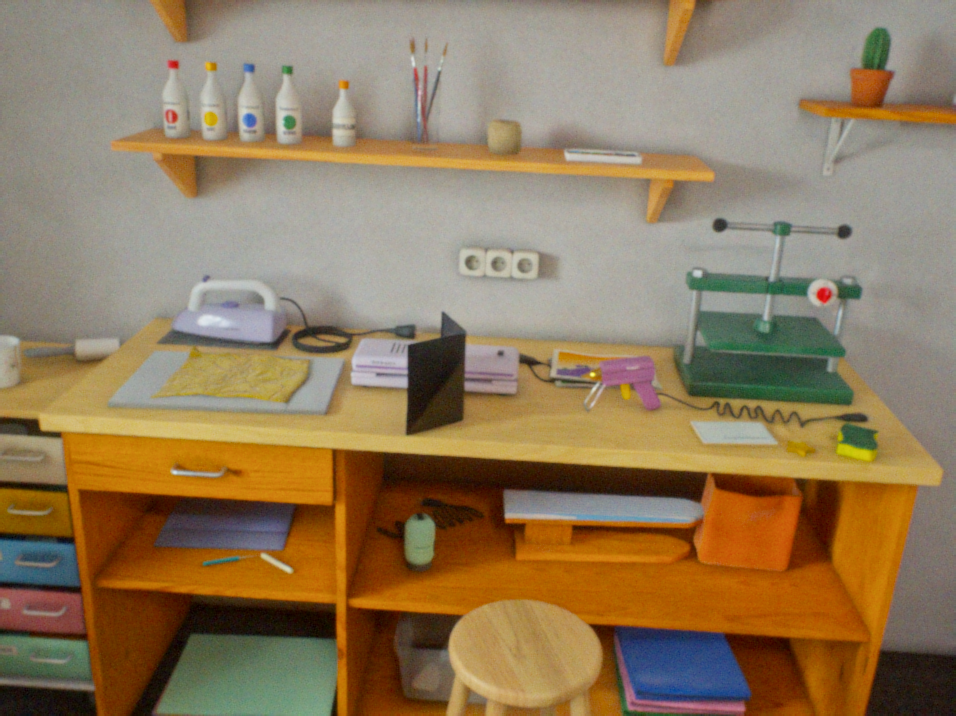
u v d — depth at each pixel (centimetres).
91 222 234.8
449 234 231.0
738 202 224.4
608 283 233.3
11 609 223.1
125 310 242.7
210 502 236.2
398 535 223.6
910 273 228.3
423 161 200.8
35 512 209.6
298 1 213.6
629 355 226.3
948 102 213.9
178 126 209.3
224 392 194.6
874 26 209.0
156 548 217.6
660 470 248.6
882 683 254.0
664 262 230.6
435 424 186.1
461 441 182.0
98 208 233.4
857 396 212.0
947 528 252.5
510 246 231.3
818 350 203.4
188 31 217.2
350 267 235.4
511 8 211.7
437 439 182.1
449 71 217.3
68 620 223.4
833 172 220.8
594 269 232.2
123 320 243.7
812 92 214.7
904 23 208.4
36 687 238.5
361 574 211.3
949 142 217.0
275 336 223.9
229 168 228.1
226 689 235.7
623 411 198.3
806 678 237.8
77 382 219.1
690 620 200.6
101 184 231.2
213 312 225.7
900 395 239.7
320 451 186.8
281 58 218.2
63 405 189.0
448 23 213.5
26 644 226.6
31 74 222.6
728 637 257.0
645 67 214.6
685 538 231.8
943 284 228.9
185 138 211.4
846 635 198.9
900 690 251.7
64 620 223.4
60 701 234.2
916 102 214.2
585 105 218.3
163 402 189.6
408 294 237.1
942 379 237.6
